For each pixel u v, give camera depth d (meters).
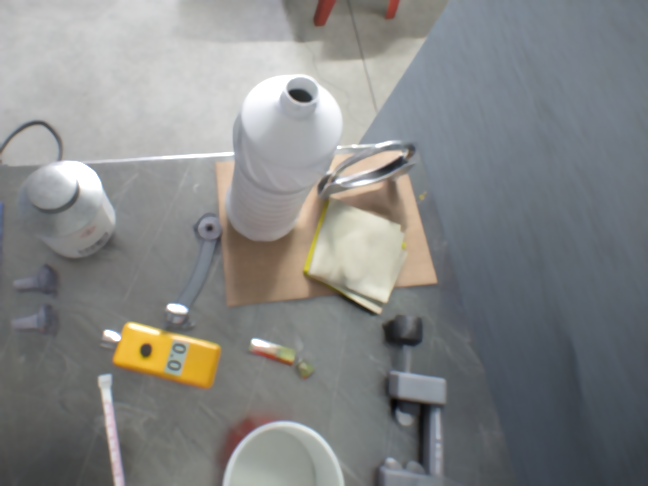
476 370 0.515
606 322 0.562
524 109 0.678
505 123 0.720
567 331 0.622
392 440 0.475
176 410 0.463
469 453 0.478
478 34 0.773
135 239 0.532
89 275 0.509
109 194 0.551
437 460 0.452
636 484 0.534
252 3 1.827
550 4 0.619
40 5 1.699
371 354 0.509
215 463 0.448
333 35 1.806
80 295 0.499
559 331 0.636
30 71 1.575
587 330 0.590
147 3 1.763
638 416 0.527
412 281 0.546
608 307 0.558
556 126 0.621
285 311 0.517
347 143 1.603
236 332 0.502
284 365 0.493
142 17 1.732
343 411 0.481
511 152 0.710
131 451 0.444
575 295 0.605
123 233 0.533
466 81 0.813
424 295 0.544
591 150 0.569
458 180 0.854
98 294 0.502
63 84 1.569
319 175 0.387
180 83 1.627
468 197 0.826
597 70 0.555
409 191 0.596
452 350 0.521
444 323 0.533
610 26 0.535
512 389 0.738
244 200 0.456
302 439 0.445
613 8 0.530
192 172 0.576
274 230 0.510
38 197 0.424
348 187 0.557
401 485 0.441
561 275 0.627
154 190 0.560
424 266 0.555
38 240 0.519
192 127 1.557
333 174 0.518
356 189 0.589
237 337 0.500
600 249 0.564
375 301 0.524
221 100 1.617
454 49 0.843
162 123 1.550
